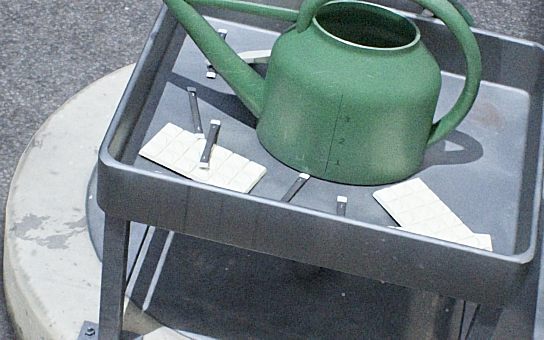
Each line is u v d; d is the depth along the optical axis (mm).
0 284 2259
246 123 1943
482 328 1820
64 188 2224
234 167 1867
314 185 1875
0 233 2336
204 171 1845
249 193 1849
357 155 1842
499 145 1979
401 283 1769
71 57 2672
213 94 1977
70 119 2337
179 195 1740
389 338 2092
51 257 2120
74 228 2167
